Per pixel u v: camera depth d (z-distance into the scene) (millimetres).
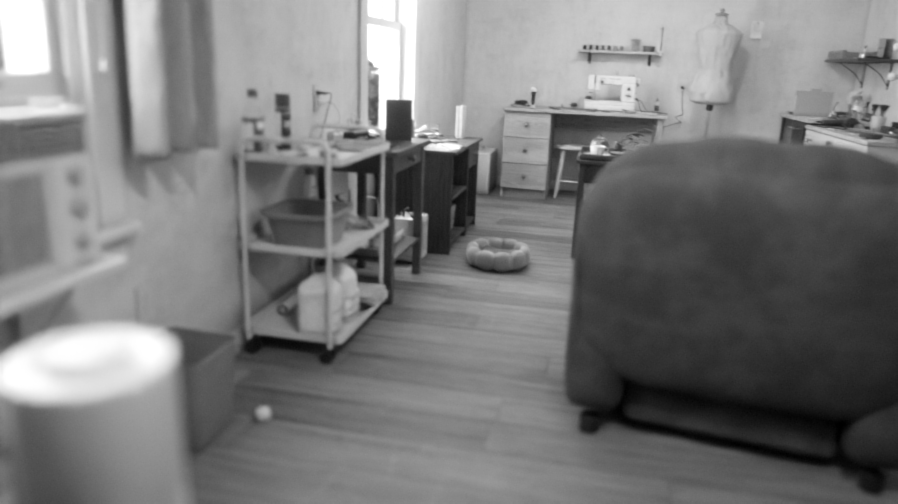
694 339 1762
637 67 5776
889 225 1481
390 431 2015
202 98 1890
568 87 5942
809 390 1715
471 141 4299
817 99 5115
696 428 1961
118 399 689
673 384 1864
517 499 1720
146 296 1954
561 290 3367
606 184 1720
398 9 4371
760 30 5498
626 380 2040
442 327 2830
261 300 2675
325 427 2023
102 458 692
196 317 2232
